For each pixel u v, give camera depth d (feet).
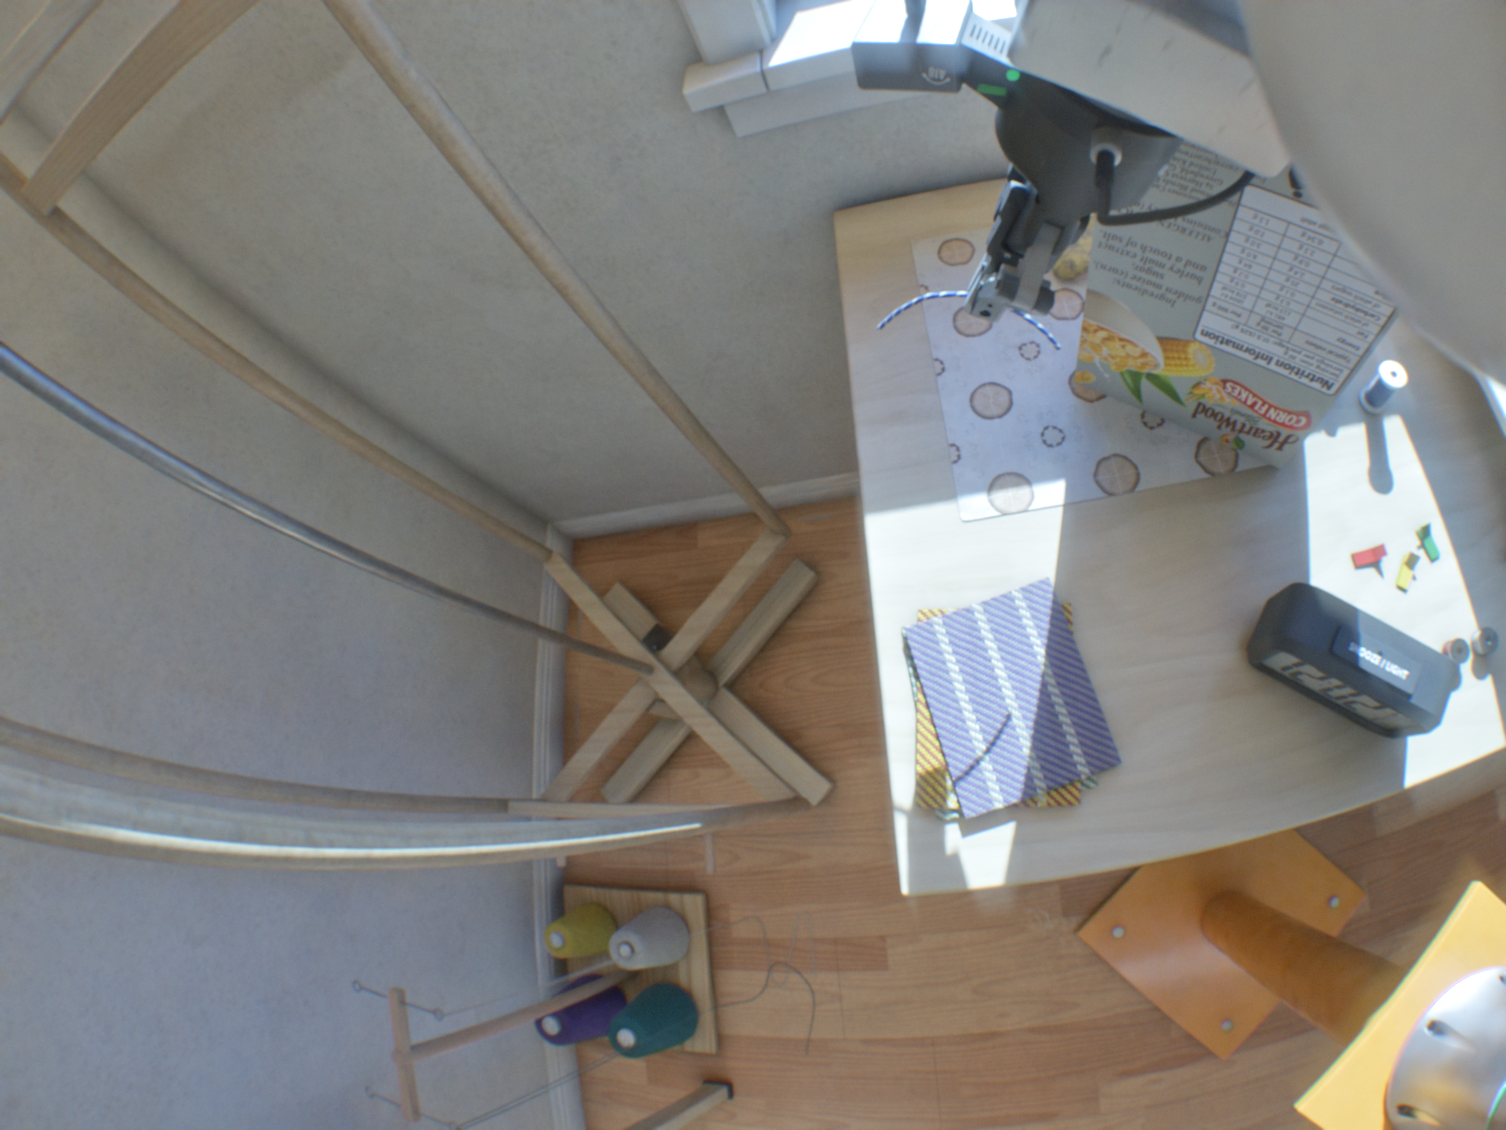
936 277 2.016
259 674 2.091
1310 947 1.755
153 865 1.314
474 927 2.809
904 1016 2.945
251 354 2.315
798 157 2.090
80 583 1.371
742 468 4.046
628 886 3.560
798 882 3.417
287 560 2.375
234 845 0.551
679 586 4.426
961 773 1.362
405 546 3.146
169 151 1.515
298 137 1.657
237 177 1.709
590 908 3.340
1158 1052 2.544
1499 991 0.808
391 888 2.397
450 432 3.365
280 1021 1.501
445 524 3.497
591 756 3.219
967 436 1.755
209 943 1.389
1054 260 1.023
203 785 1.377
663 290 2.596
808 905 3.344
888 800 3.545
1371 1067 0.895
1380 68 0.165
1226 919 2.528
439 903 2.648
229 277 2.092
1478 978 0.888
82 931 0.905
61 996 0.692
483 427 3.357
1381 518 1.400
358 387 2.896
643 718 4.053
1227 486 1.540
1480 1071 0.631
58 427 1.356
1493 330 0.182
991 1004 2.891
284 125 1.602
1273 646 1.168
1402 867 2.634
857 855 3.432
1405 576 1.316
